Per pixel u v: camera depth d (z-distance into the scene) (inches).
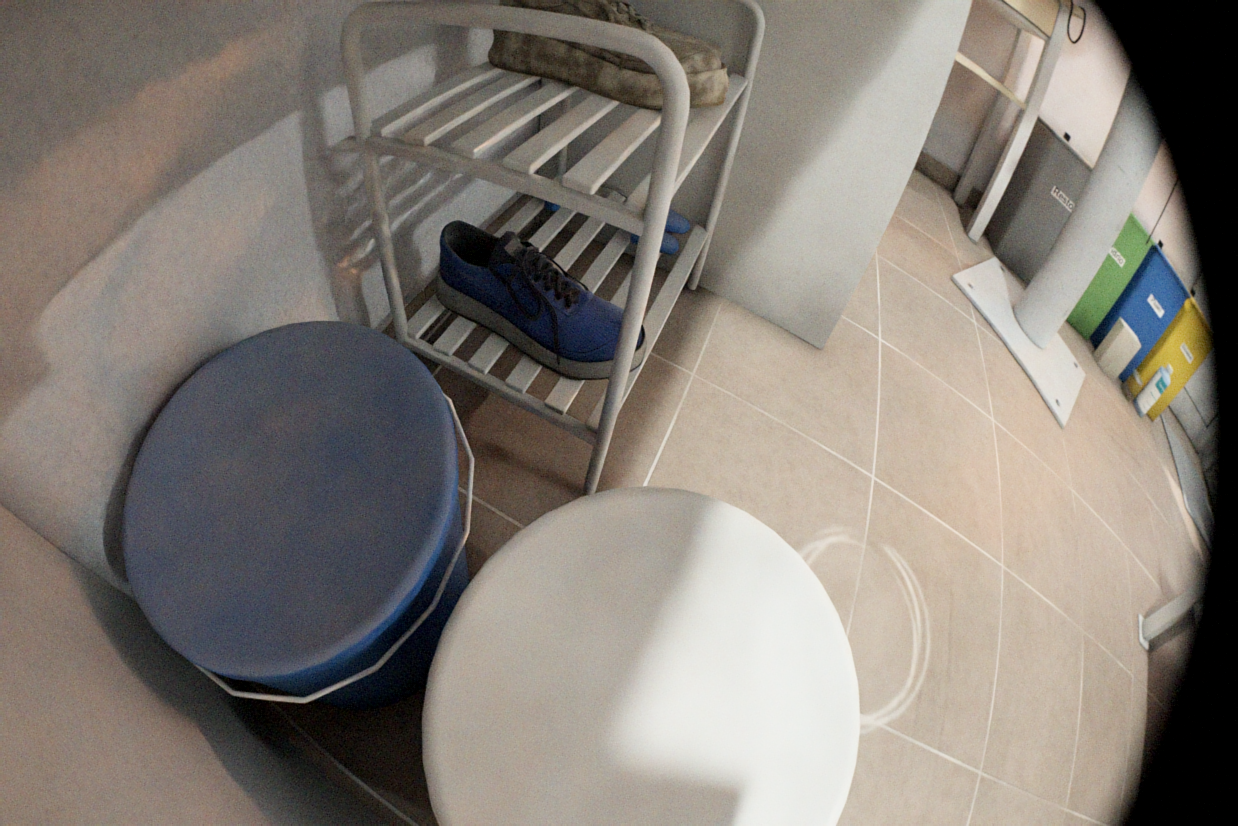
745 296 29.62
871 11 13.21
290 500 12.11
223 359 14.78
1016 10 18.88
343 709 18.18
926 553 20.62
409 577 11.03
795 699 9.19
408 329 22.56
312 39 13.14
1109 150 13.25
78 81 7.31
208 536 11.53
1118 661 13.14
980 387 27.10
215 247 14.22
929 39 12.09
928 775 14.41
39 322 9.37
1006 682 15.74
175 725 9.89
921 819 13.30
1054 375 27.73
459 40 19.27
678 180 12.53
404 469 12.58
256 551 11.35
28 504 10.57
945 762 14.50
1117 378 29.23
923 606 19.08
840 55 15.89
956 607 18.72
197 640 10.06
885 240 36.75
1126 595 15.50
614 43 8.69
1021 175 31.69
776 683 9.44
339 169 17.55
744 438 24.86
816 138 19.83
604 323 19.83
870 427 25.15
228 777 9.76
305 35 12.81
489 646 10.25
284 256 17.23
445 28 18.10
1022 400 26.51
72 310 10.28
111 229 10.45
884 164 18.16
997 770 13.25
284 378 14.27
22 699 4.85
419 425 13.28
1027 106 24.12
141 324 12.78
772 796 8.08
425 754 8.97
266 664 9.84
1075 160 22.20
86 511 12.91
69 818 3.76
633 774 8.68
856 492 22.89
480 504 23.15
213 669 9.69
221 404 13.81
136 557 11.11
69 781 4.44
